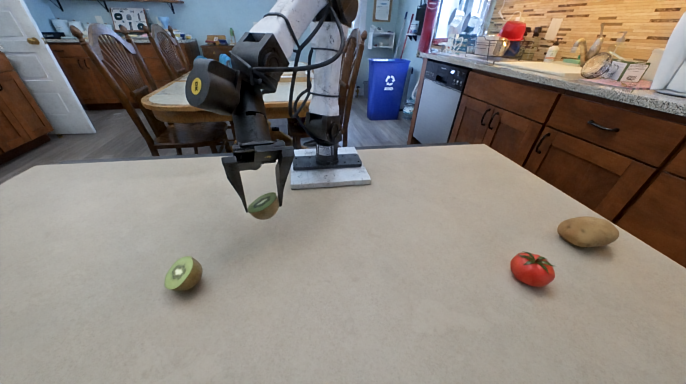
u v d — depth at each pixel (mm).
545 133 1207
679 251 804
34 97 2561
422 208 571
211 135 1670
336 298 377
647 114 866
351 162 701
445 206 579
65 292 376
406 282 403
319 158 682
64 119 2708
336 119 623
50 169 688
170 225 506
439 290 392
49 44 3056
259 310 359
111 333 328
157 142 1557
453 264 436
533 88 1247
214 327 337
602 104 975
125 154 2412
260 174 687
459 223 529
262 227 507
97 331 329
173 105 1179
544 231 513
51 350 309
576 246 478
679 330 345
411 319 352
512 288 398
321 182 628
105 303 363
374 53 4359
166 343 319
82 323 338
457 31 2927
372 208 567
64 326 334
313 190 625
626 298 386
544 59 1666
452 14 2707
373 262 437
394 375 295
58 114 2681
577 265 439
